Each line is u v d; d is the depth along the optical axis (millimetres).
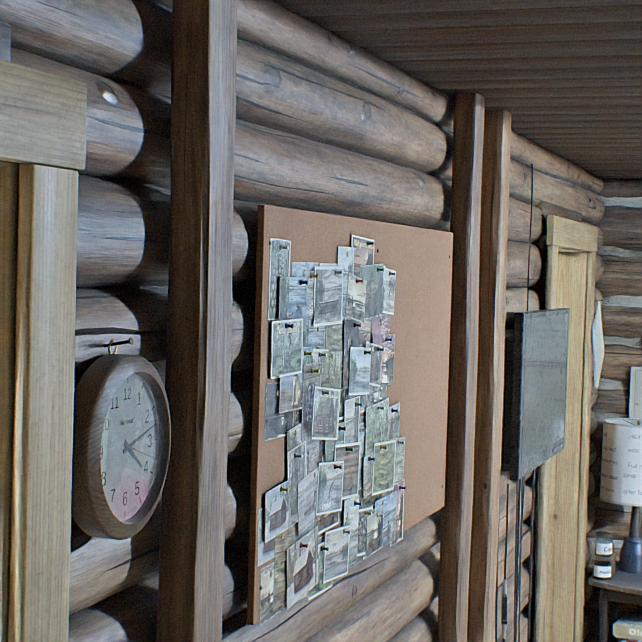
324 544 2409
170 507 1810
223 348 1848
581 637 5436
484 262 3555
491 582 3603
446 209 3268
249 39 2144
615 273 5854
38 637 1476
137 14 1735
